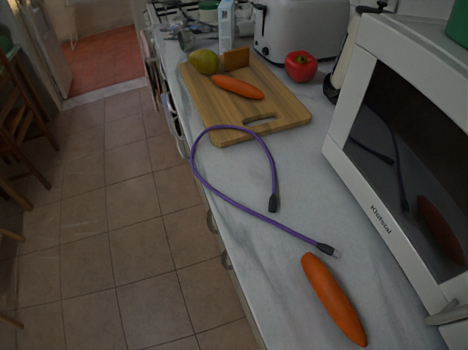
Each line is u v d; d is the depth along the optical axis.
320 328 0.279
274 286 0.317
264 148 0.464
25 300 0.994
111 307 1.040
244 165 0.449
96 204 1.410
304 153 0.468
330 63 0.703
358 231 0.366
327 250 0.338
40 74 1.680
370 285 0.311
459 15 0.206
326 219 0.381
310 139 0.492
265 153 0.467
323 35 0.627
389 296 0.298
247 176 0.434
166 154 1.670
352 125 0.349
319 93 0.596
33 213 1.342
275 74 0.648
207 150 0.471
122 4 3.127
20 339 0.858
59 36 3.033
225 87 0.557
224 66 0.609
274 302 0.303
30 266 1.121
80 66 2.573
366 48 0.273
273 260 0.341
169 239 1.289
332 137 0.404
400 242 0.304
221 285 1.142
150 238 1.288
